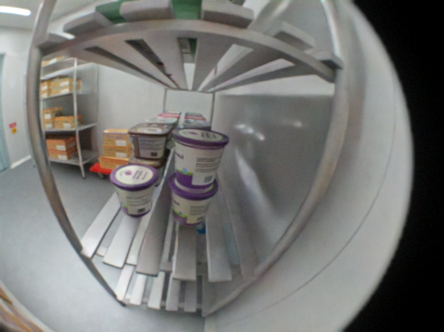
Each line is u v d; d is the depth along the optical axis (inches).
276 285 8.42
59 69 58.03
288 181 11.63
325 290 3.01
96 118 69.28
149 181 14.27
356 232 2.87
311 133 8.64
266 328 5.59
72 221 40.13
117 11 6.22
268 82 15.61
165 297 23.50
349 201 4.17
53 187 7.74
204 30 4.27
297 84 9.78
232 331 10.12
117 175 14.78
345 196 4.61
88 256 10.21
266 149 16.80
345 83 2.94
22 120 67.93
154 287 20.20
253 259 10.81
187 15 6.13
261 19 13.07
